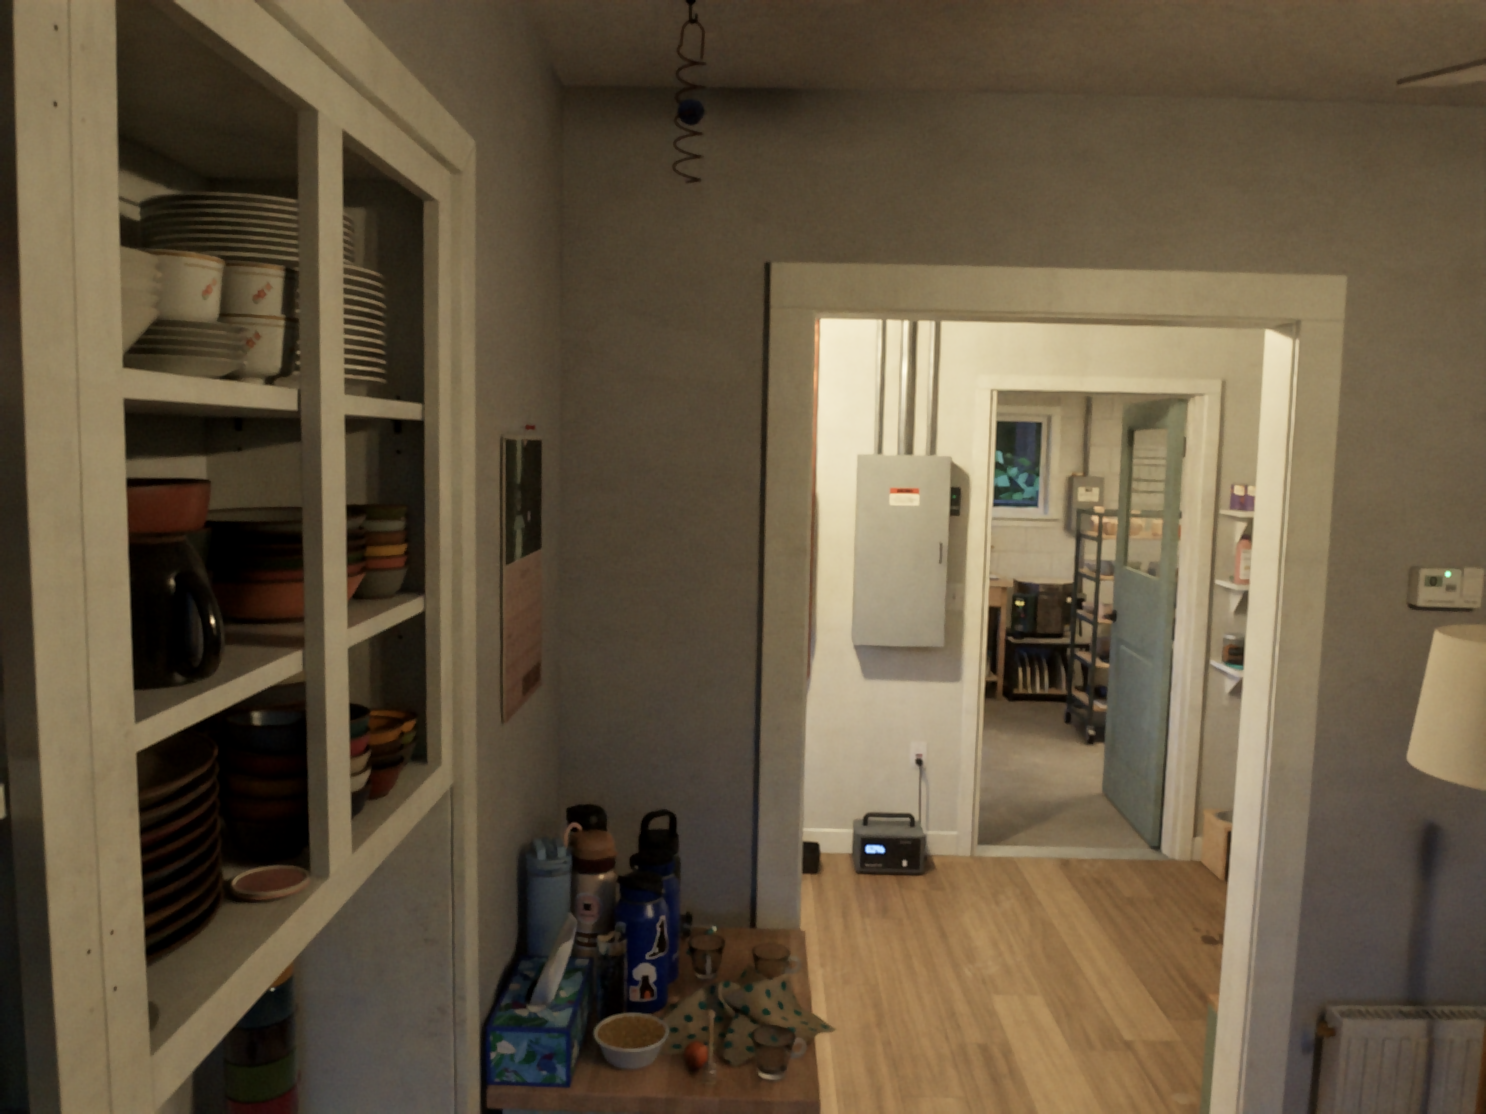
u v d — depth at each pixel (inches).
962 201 82.94
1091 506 330.29
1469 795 86.70
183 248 42.82
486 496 62.41
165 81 38.16
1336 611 85.45
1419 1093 84.94
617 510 85.76
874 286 83.00
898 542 185.40
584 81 81.66
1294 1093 89.45
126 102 40.62
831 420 189.03
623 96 82.66
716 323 84.20
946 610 191.88
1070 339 186.88
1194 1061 129.91
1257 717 88.05
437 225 51.47
